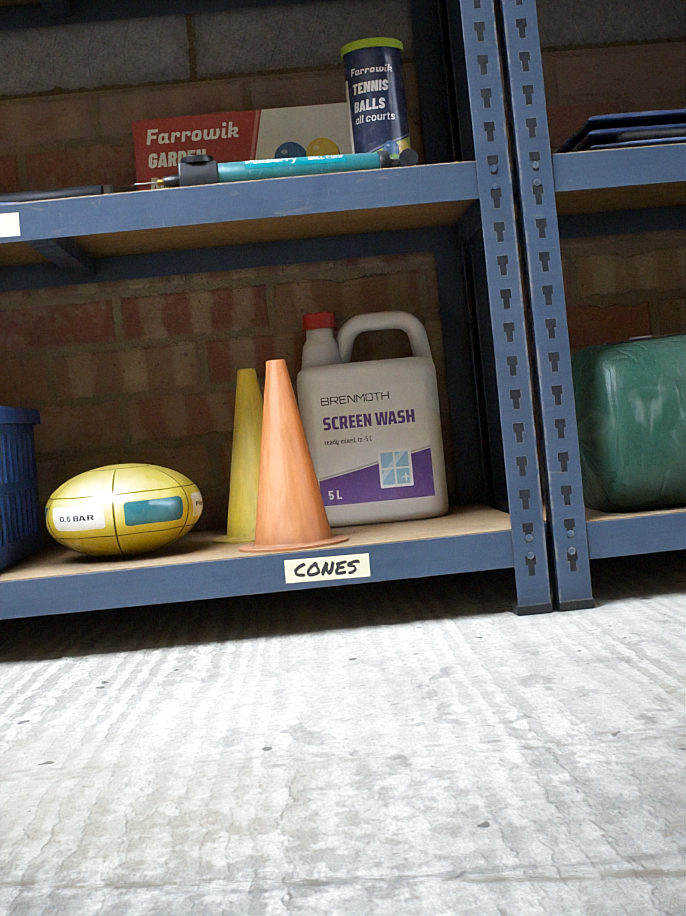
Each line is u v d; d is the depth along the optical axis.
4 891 0.712
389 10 1.903
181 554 1.560
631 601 1.500
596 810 0.755
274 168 1.522
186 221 1.450
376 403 1.717
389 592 1.783
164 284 1.900
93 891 0.700
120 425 1.903
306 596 1.825
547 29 1.913
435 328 1.918
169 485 1.549
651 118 1.499
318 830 0.770
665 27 1.921
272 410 1.517
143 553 1.579
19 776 0.965
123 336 1.899
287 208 1.455
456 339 1.913
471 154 1.907
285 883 0.685
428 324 1.918
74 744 1.054
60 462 1.901
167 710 1.152
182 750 1.000
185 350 1.904
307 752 0.958
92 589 1.457
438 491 1.732
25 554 1.687
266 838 0.765
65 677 1.366
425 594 1.728
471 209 1.738
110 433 1.902
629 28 1.918
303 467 1.513
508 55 1.458
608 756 0.866
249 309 1.906
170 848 0.762
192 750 0.997
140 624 1.707
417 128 1.909
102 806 0.865
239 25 1.894
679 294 1.933
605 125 1.509
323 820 0.789
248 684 1.235
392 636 1.426
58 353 1.896
